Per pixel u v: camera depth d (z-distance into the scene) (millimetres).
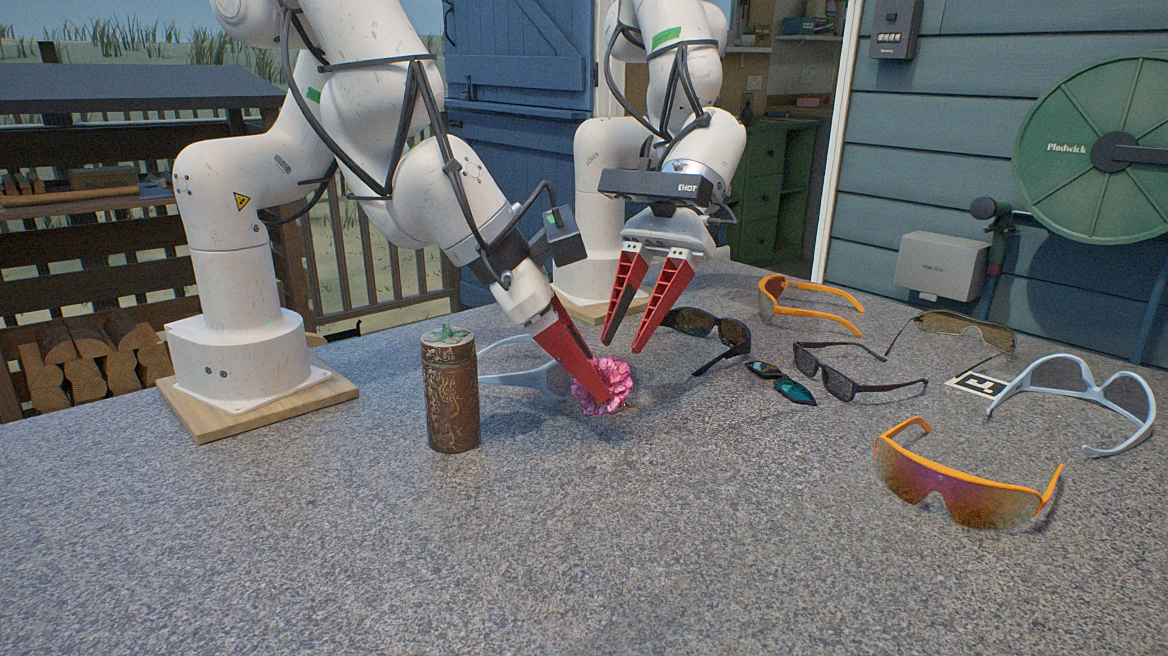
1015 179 1403
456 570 576
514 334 1060
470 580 565
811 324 1114
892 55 1661
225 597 546
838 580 570
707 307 1184
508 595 550
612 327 769
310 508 652
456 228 633
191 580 563
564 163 2657
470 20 2862
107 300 2544
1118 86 1252
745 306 1191
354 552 595
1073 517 654
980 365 973
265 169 778
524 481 696
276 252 2639
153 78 2190
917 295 1799
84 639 507
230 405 796
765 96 4537
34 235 2281
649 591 556
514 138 2809
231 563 582
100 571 572
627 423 808
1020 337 1072
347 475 703
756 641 510
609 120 1090
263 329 808
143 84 2105
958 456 750
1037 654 504
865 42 1754
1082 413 845
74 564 580
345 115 628
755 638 513
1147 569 590
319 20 604
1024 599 554
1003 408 854
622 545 607
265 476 700
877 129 1777
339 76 617
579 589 557
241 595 548
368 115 619
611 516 645
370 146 651
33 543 604
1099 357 1004
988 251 1622
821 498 676
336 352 989
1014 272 1615
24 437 766
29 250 2284
